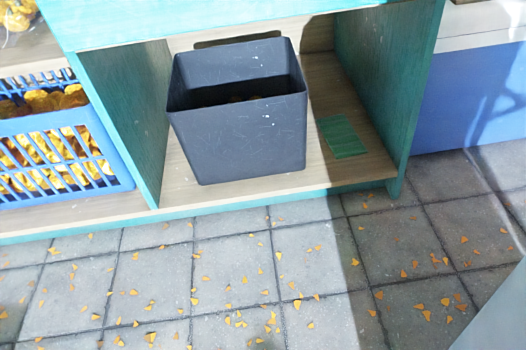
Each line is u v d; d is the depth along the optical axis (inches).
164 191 35.38
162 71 43.36
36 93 40.24
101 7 19.75
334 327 28.58
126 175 34.24
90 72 23.86
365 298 29.98
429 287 30.02
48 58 22.43
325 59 50.08
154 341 29.28
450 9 29.78
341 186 37.48
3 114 40.18
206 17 20.84
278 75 38.54
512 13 29.61
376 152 36.07
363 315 29.00
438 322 27.95
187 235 36.54
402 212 35.71
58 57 22.36
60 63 22.51
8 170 31.77
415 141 39.34
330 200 37.78
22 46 24.28
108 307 31.82
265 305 30.42
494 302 9.32
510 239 32.30
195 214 38.01
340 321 28.87
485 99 36.07
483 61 32.67
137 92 32.92
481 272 30.43
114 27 20.61
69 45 21.04
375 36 34.11
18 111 37.33
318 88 45.18
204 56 36.14
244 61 37.00
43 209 35.38
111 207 34.61
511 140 41.09
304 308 29.95
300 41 50.48
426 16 23.90
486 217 34.22
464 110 36.83
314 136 38.79
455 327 27.55
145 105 34.72
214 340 28.85
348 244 33.83
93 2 19.51
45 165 31.85
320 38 50.49
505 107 37.20
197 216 38.16
